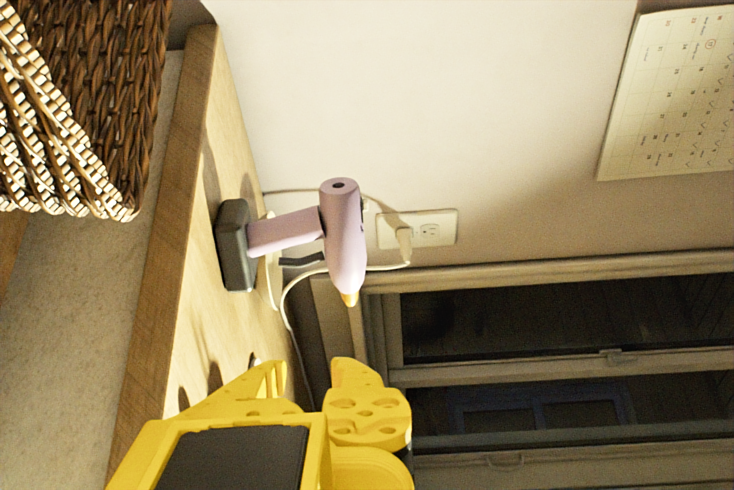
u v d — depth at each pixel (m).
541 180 1.074
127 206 0.362
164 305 0.611
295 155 1.023
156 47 0.442
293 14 0.849
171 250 0.647
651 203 1.119
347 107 0.959
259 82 0.924
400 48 0.889
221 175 0.809
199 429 0.140
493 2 0.843
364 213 1.121
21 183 0.338
